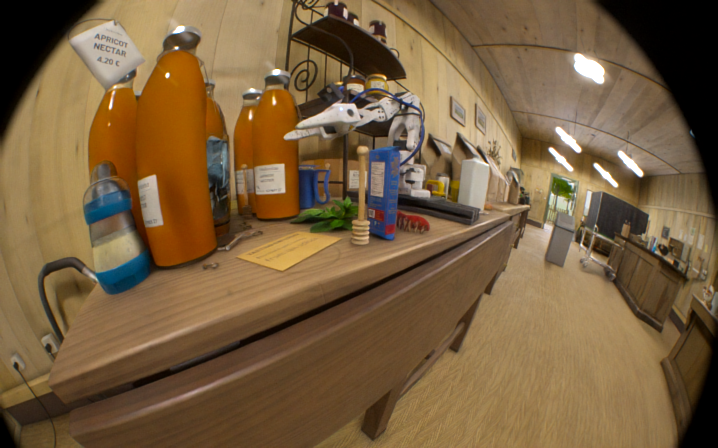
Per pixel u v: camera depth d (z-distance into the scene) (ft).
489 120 7.393
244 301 0.431
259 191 1.060
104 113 0.242
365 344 0.623
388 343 0.735
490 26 2.546
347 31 1.372
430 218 1.336
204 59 1.270
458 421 2.170
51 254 0.764
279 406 0.468
